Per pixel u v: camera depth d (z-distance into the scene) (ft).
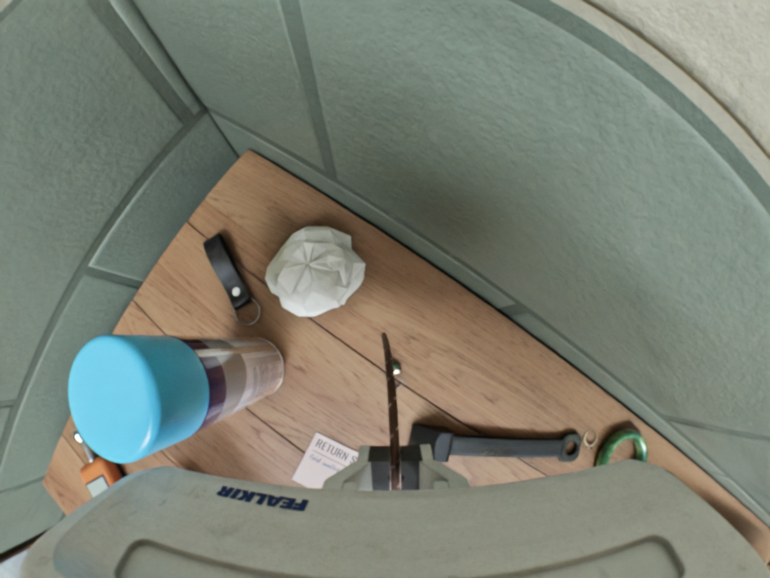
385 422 0.947
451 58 0.318
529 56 0.254
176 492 0.260
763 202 0.173
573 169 0.349
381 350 0.988
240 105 0.823
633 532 0.167
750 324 0.279
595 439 0.918
